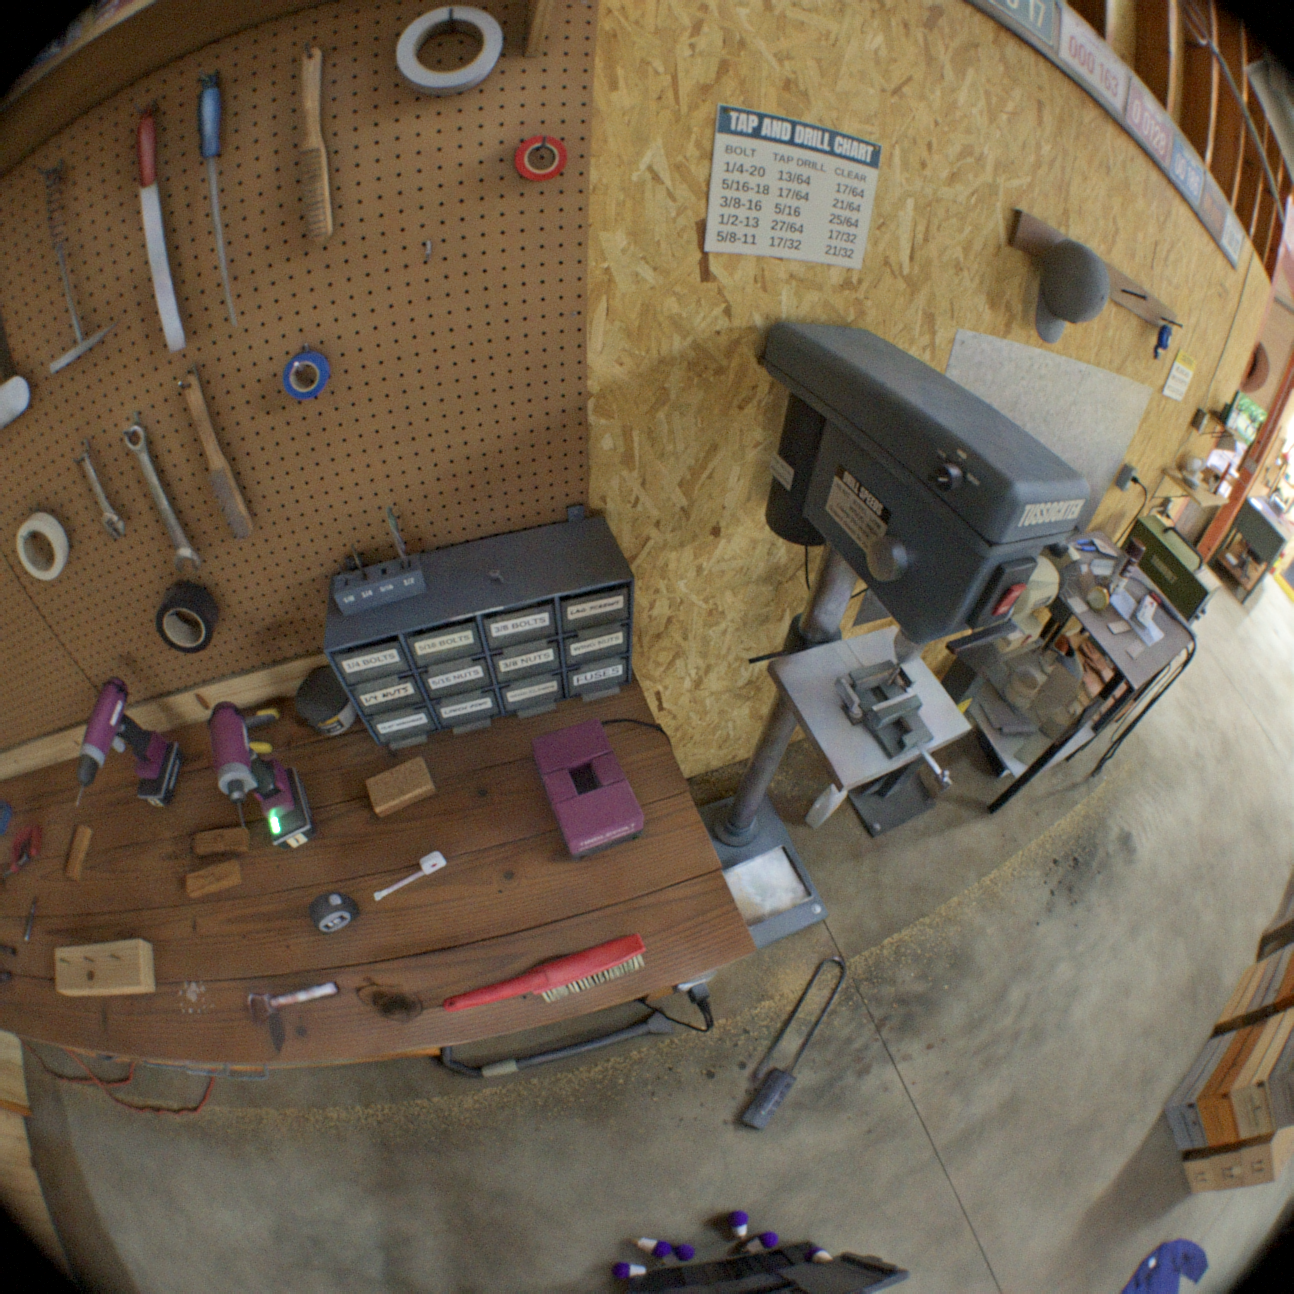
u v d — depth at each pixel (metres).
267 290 0.452
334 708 0.854
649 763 0.910
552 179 0.498
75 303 0.288
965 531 0.515
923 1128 1.077
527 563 0.832
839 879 1.662
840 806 1.845
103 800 0.701
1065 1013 1.262
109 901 0.575
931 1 0.317
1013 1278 0.580
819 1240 0.853
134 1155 0.583
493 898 0.737
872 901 1.608
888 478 0.656
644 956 0.698
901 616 0.702
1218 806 1.772
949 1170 0.959
